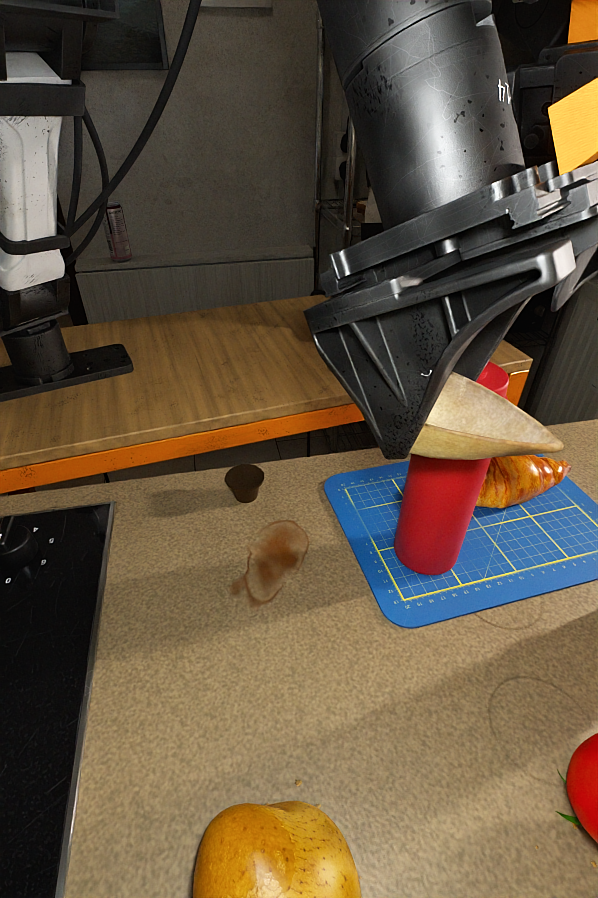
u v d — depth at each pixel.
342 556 0.407
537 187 0.148
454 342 0.173
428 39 0.158
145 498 0.463
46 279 0.485
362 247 0.193
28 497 0.465
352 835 0.258
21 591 0.375
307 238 1.686
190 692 0.318
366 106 0.177
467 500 0.335
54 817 0.261
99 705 0.312
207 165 1.494
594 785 0.231
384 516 0.439
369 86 0.172
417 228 0.175
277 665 0.332
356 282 0.211
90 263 1.546
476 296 0.172
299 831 0.216
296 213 1.629
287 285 1.673
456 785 0.276
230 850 0.205
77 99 0.357
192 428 0.522
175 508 0.452
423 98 0.164
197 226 1.594
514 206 0.152
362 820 0.263
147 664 0.333
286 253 1.630
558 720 0.303
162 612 0.365
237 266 1.603
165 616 0.363
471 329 0.165
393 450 0.238
